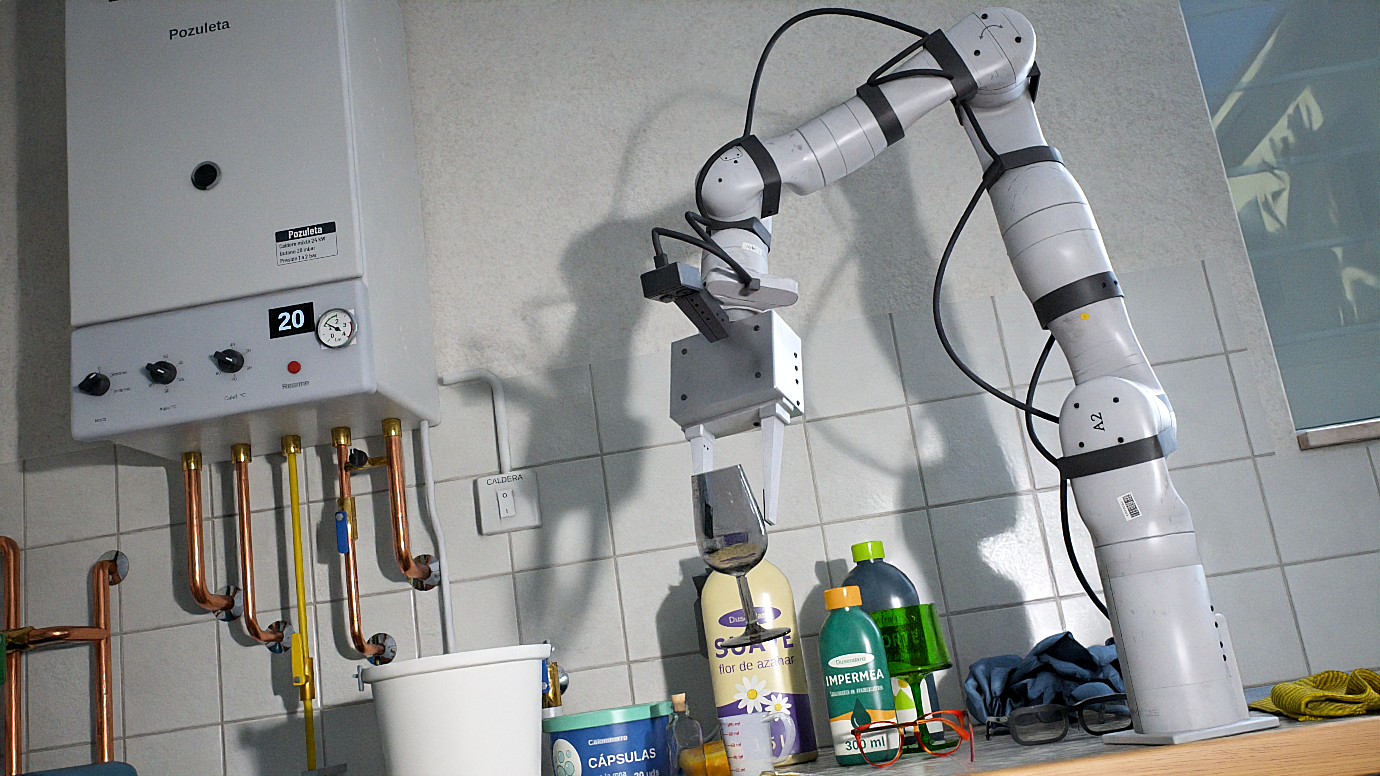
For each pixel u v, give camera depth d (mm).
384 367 1559
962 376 1715
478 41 1935
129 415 1519
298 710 1717
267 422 1620
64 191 1960
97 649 1729
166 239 1574
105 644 1733
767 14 1887
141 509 1813
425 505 1763
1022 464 1678
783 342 1147
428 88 1926
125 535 1806
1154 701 1073
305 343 1514
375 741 1694
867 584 1482
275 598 1758
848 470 1704
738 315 1168
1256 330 1690
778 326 1147
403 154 1810
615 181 1853
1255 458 1644
